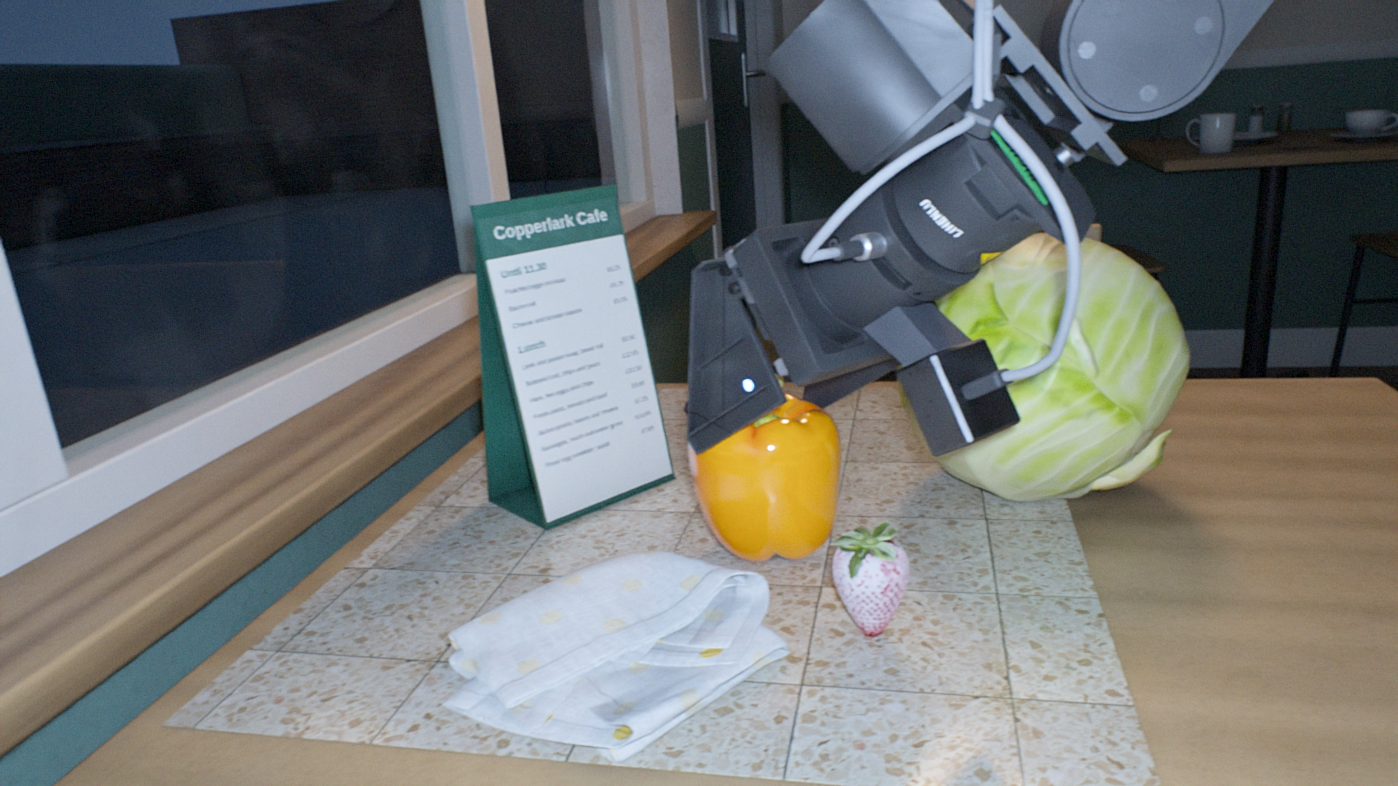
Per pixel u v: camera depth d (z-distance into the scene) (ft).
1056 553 1.723
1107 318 1.681
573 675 1.414
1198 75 1.181
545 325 1.970
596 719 1.331
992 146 1.222
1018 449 1.739
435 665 1.530
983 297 1.746
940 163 1.266
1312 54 9.277
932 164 1.278
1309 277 9.903
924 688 1.376
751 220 9.737
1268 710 1.279
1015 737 1.262
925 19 1.193
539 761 1.293
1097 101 1.209
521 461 2.162
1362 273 9.786
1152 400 1.713
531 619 1.523
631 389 2.107
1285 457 2.051
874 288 1.399
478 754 1.317
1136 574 1.639
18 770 1.569
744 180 9.366
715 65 8.080
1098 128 1.194
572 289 2.010
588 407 2.037
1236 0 1.149
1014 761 1.219
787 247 1.505
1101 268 1.727
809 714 1.340
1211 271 10.086
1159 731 1.256
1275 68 9.396
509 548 1.911
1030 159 1.158
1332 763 1.177
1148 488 1.957
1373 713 1.258
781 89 9.996
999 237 1.272
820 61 1.228
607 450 2.068
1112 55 1.190
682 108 5.860
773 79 9.562
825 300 1.459
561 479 1.996
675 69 5.769
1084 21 1.184
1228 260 10.018
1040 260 1.753
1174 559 1.677
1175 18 1.166
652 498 2.092
